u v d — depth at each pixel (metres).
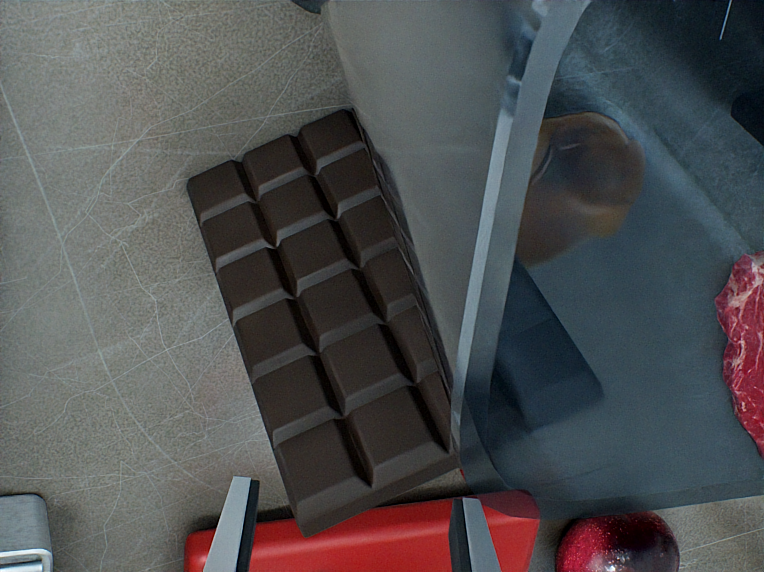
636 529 0.628
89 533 0.569
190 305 0.516
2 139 0.454
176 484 0.567
